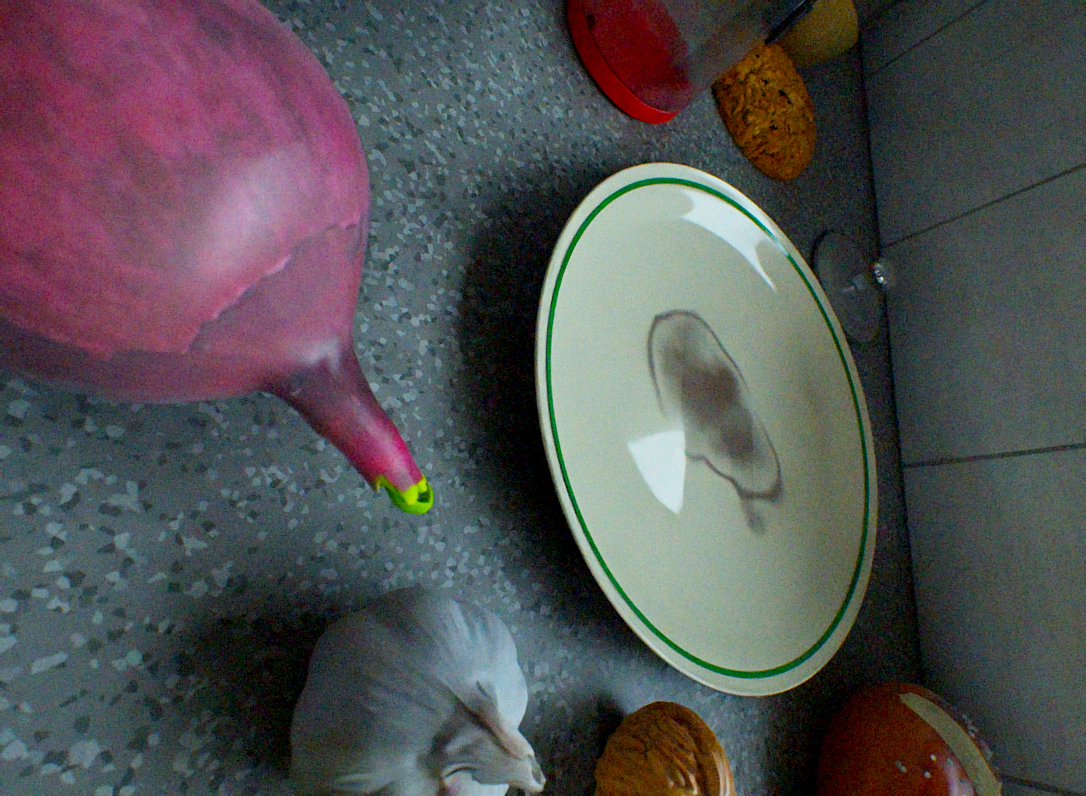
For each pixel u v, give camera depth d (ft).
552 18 0.740
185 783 0.366
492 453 0.553
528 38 0.705
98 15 0.210
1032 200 1.021
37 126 0.202
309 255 0.285
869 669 0.876
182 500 0.396
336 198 0.291
